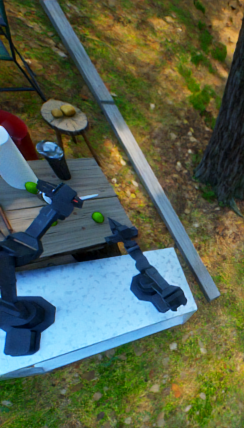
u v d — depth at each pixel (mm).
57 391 1391
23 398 1310
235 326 2122
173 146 2342
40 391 1353
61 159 944
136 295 1152
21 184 935
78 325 1007
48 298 981
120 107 2158
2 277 717
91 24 2254
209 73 2952
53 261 1301
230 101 1681
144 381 1632
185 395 1743
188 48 2855
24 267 1229
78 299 1033
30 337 880
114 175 1945
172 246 2031
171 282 1270
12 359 875
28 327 907
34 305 897
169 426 1634
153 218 2013
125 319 1106
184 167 2337
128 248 922
